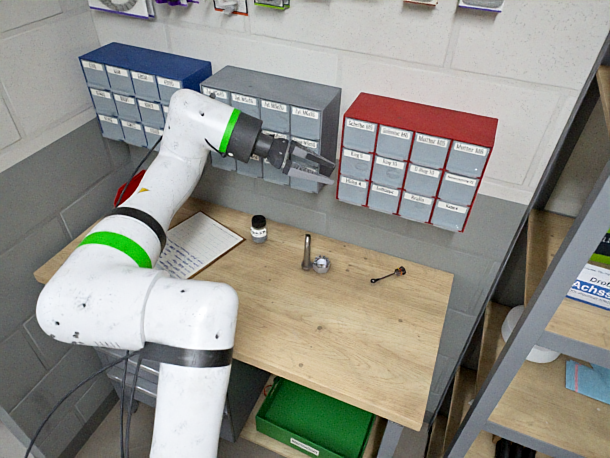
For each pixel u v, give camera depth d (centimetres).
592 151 98.5
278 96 106.5
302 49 109.6
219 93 109.9
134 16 116.6
